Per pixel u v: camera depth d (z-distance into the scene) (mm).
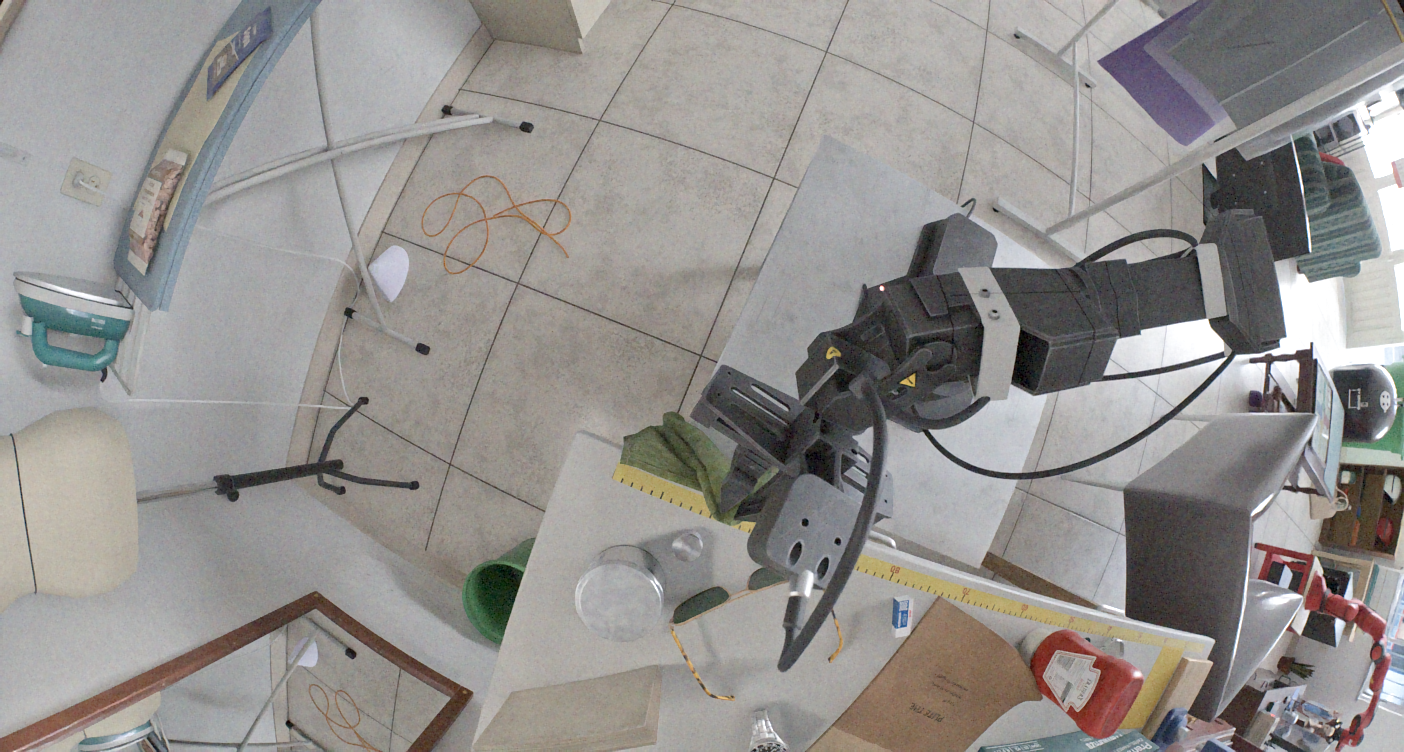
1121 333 187
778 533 195
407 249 1235
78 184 228
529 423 1218
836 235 578
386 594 922
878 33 1270
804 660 414
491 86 1256
